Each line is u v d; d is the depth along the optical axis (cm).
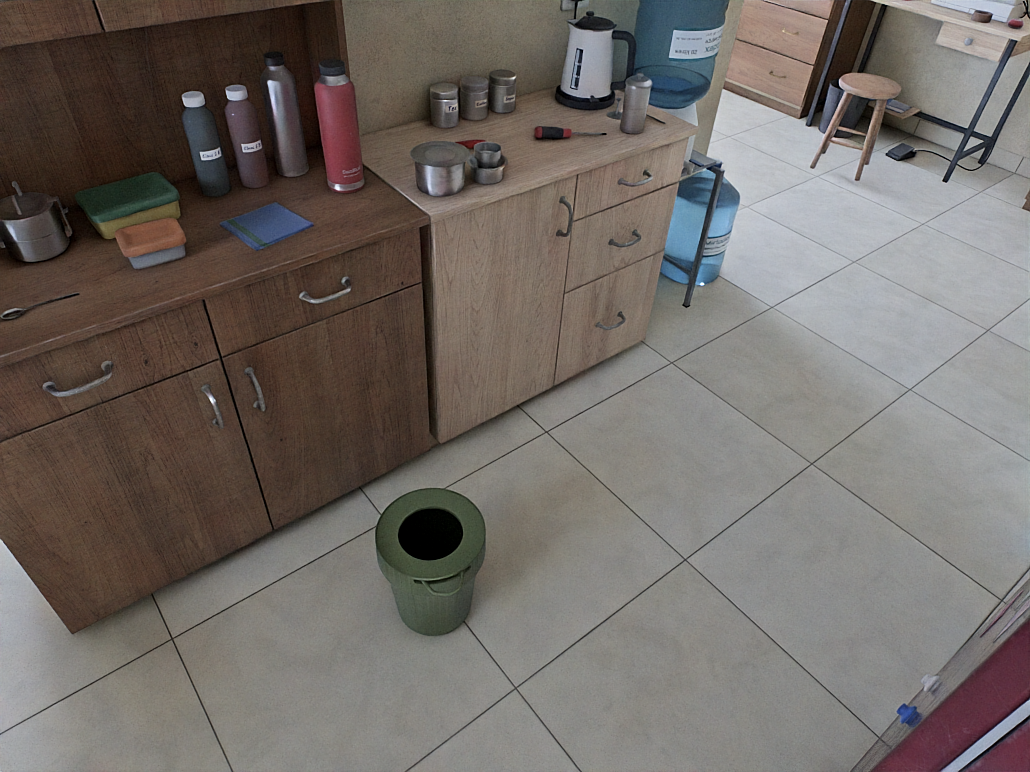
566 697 166.8
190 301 135.1
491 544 197.5
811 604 187.8
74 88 143.4
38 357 124.7
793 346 269.2
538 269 197.0
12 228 134.0
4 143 141.3
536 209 182.9
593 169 187.9
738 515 208.6
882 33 418.0
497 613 182.0
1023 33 328.9
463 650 174.3
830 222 342.0
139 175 155.1
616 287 226.3
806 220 342.4
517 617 181.4
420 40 186.0
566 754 157.4
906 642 180.9
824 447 230.6
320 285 153.8
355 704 163.5
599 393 245.2
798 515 209.6
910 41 407.9
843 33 410.6
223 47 156.4
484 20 194.6
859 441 233.3
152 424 147.0
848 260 316.9
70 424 135.6
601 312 229.0
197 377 147.4
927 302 294.9
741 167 383.0
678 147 205.6
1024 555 202.3
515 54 207.3
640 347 264.9
